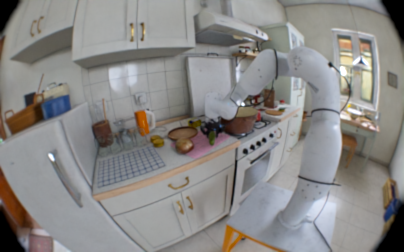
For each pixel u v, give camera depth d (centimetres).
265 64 33.4
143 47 61.0
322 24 137.6
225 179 85.8
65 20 29.7
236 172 88.8
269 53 31.8
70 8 28.1
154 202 58.2
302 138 236.9
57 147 27.7
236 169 88.2
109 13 44.3
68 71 60.0
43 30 22.0
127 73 87.1
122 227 49.6
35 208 16.8
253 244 77.0
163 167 57.5
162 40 65.3
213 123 65.0
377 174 64.3
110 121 88.2
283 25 121.3
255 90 41.4
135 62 88.0
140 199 53.0
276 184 141.2
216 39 100.3
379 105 78.8
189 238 90.6
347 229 41.2
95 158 62.6
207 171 72.4
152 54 82.5
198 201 76.8
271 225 36.5
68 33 38.3
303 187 23.4
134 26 54.4
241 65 148.2
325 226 25.3
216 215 95.3
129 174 51.4
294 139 204.1
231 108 52.0
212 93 58.1
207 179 74.3
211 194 82.0
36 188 19.9
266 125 104.5
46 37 26.3
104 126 74.4
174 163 60.2
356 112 116.3
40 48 30.1
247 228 37.9
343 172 116.1
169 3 59.9
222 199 91.8
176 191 63.7
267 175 123.8
